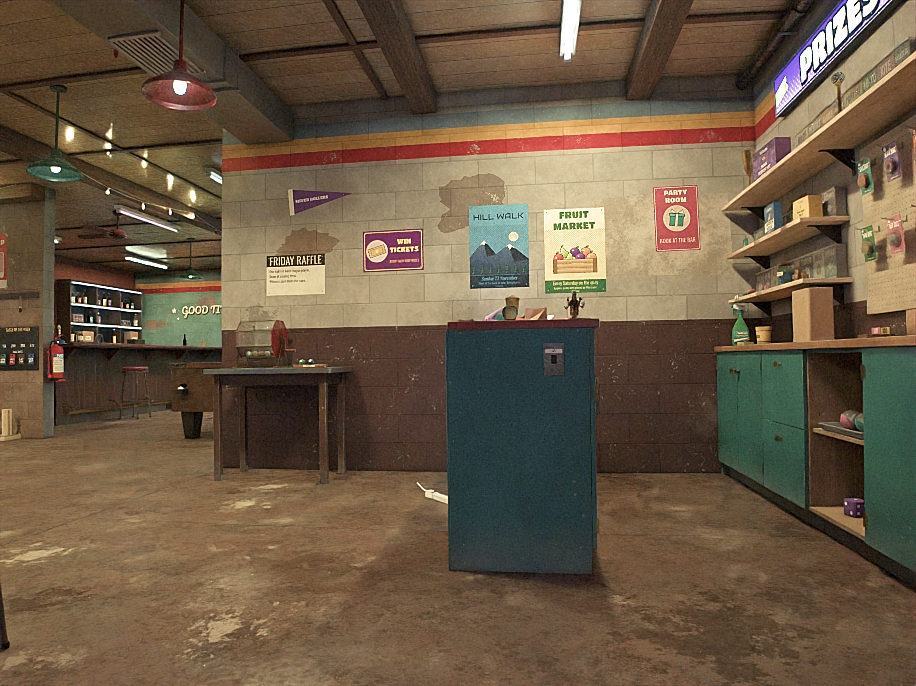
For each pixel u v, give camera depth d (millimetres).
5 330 6201
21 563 2273
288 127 4299
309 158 4358
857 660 1459
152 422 7770
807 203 2865
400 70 3586
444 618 1798
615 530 2685
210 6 3098
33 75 3754
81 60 3598
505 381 2205
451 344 2236
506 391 2204
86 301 10697
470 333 2227
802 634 1618
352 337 4283
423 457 4193
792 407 2732
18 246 6218
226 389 4408
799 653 1513
